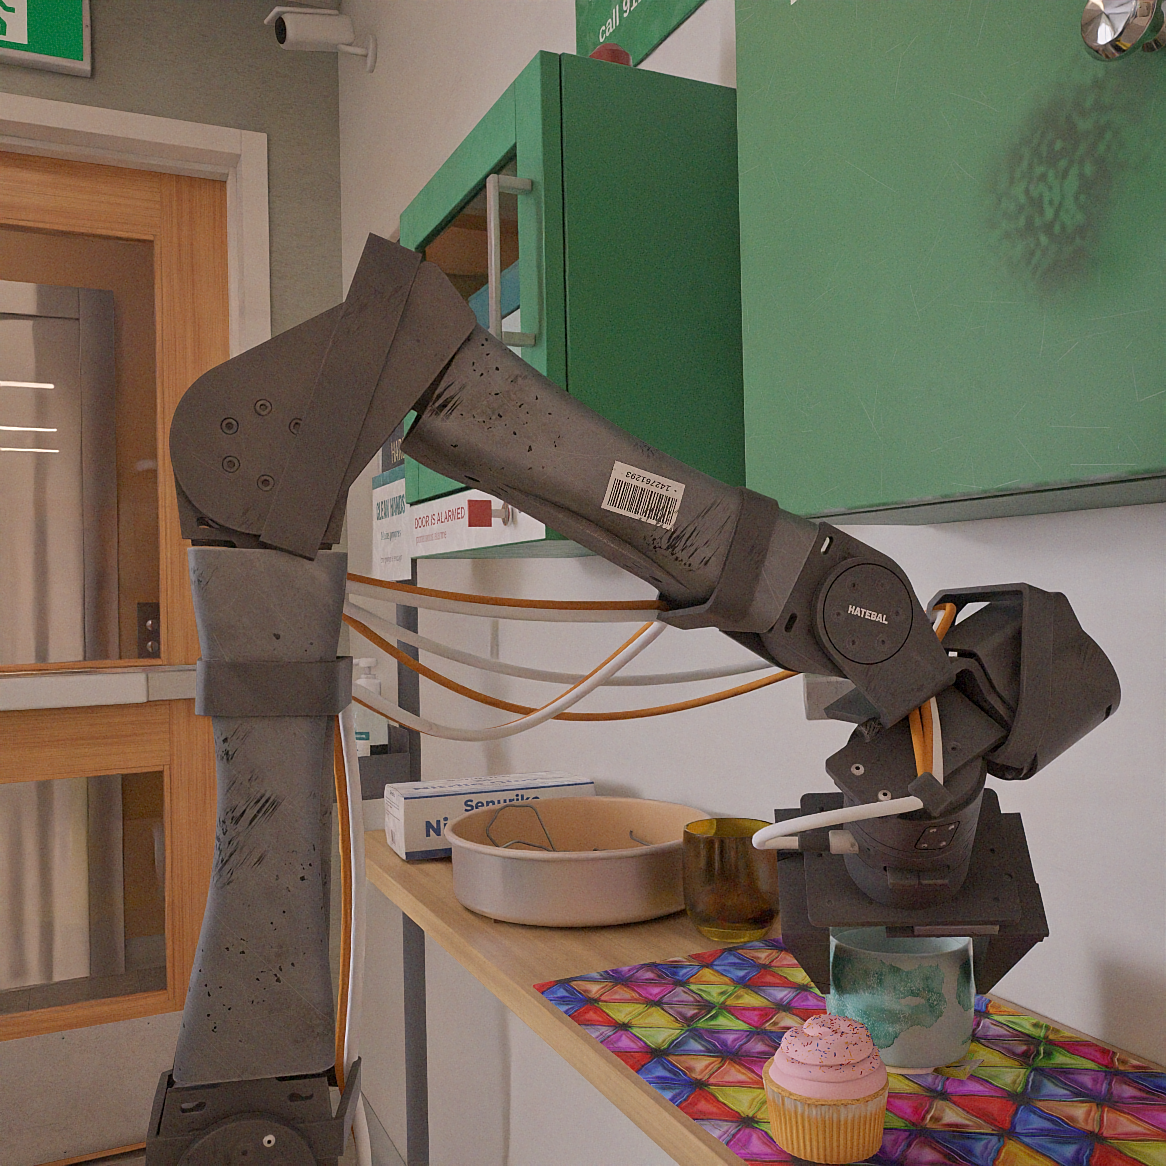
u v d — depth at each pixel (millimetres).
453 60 1720
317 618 400
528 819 1099
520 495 440
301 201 2396
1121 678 643
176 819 2371
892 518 706
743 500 450
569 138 892
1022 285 516
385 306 401
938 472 568
